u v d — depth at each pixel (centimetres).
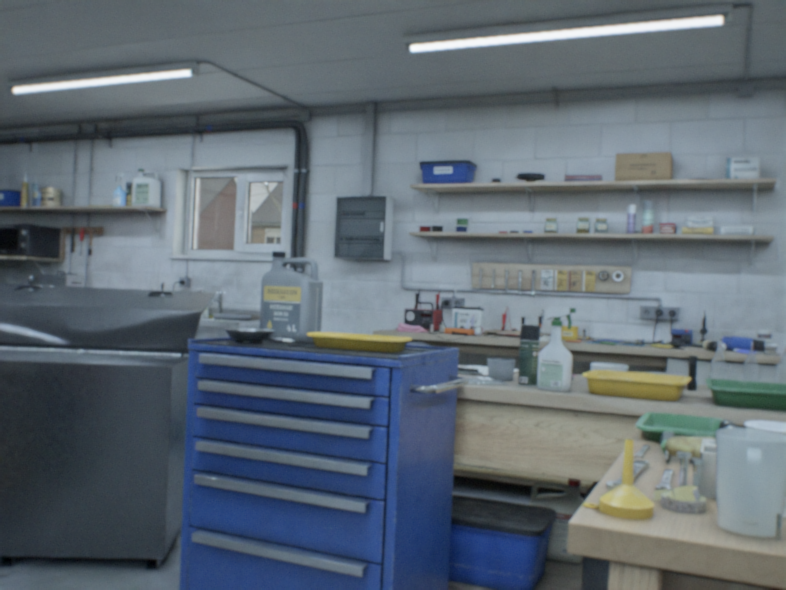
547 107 481.0
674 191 449.9
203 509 222.7
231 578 218.4
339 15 364.0
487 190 490.2
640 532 93.9
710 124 442.7
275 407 213.5
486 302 494.8
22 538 295.5
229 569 218.7
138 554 299.4
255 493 211.6
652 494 113.2
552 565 274.9
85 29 398.9
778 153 428.2
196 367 224.5
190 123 586.9
